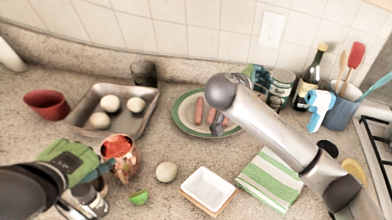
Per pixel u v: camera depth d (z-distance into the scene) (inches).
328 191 18.90
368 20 25.87
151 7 23.02
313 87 30.78
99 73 28.39
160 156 24.81
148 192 22.45
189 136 27.14
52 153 12.70
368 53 29.96
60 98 23.85
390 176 33.50
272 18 25.25
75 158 13.42
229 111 16.57
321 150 18.73
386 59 30.58
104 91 26.24
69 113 22.17
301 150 17.61
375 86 26.79
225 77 15.33
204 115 29.15
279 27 26.31
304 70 29.86
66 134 22.96
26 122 22.42
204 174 23.54
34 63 26.74
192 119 28.33
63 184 11.74
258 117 16.45
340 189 18.18
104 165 16.26
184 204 22.91
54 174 11.19
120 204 21.04
